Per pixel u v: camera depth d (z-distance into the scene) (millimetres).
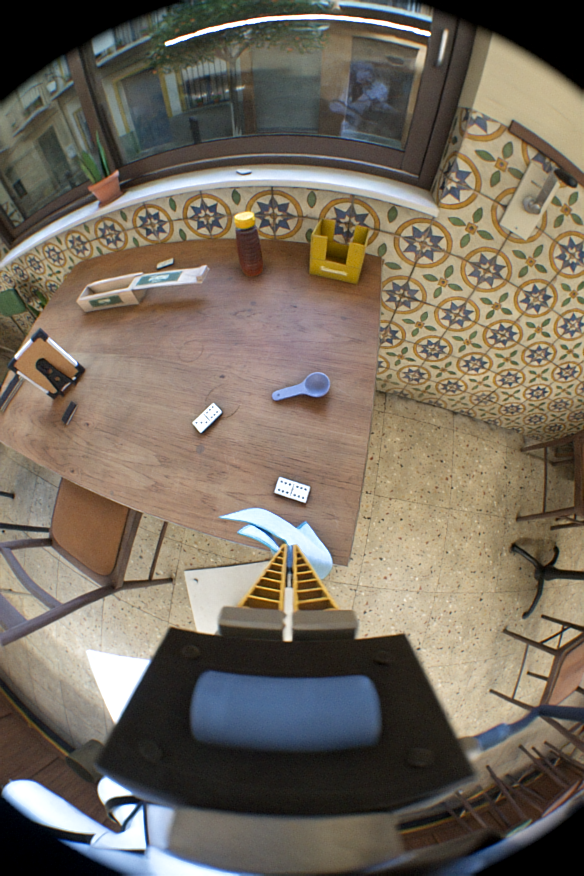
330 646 80
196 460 395
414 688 56
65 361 387
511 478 1141
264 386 430
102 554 600
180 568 1022
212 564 1033
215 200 469
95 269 560
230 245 549
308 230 545
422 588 1004
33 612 861
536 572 933
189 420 413
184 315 477
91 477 383
